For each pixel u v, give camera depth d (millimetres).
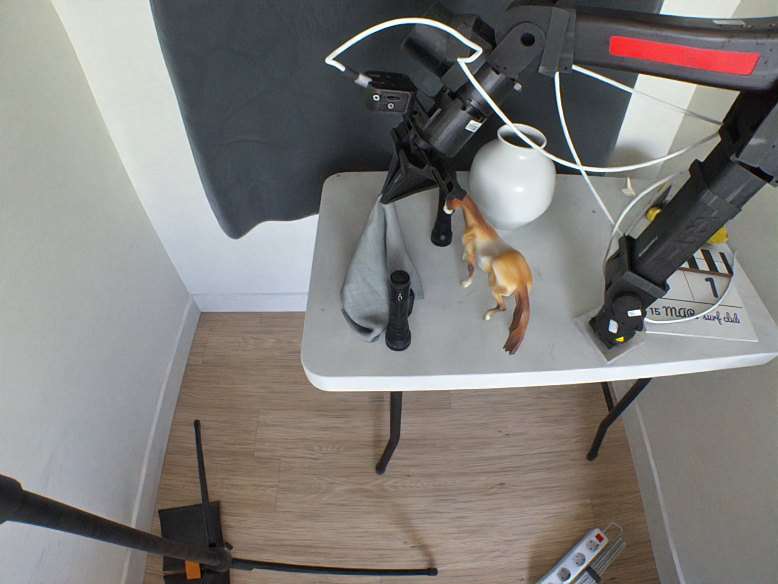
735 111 316
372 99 369
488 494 1104
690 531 832
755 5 630
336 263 690
